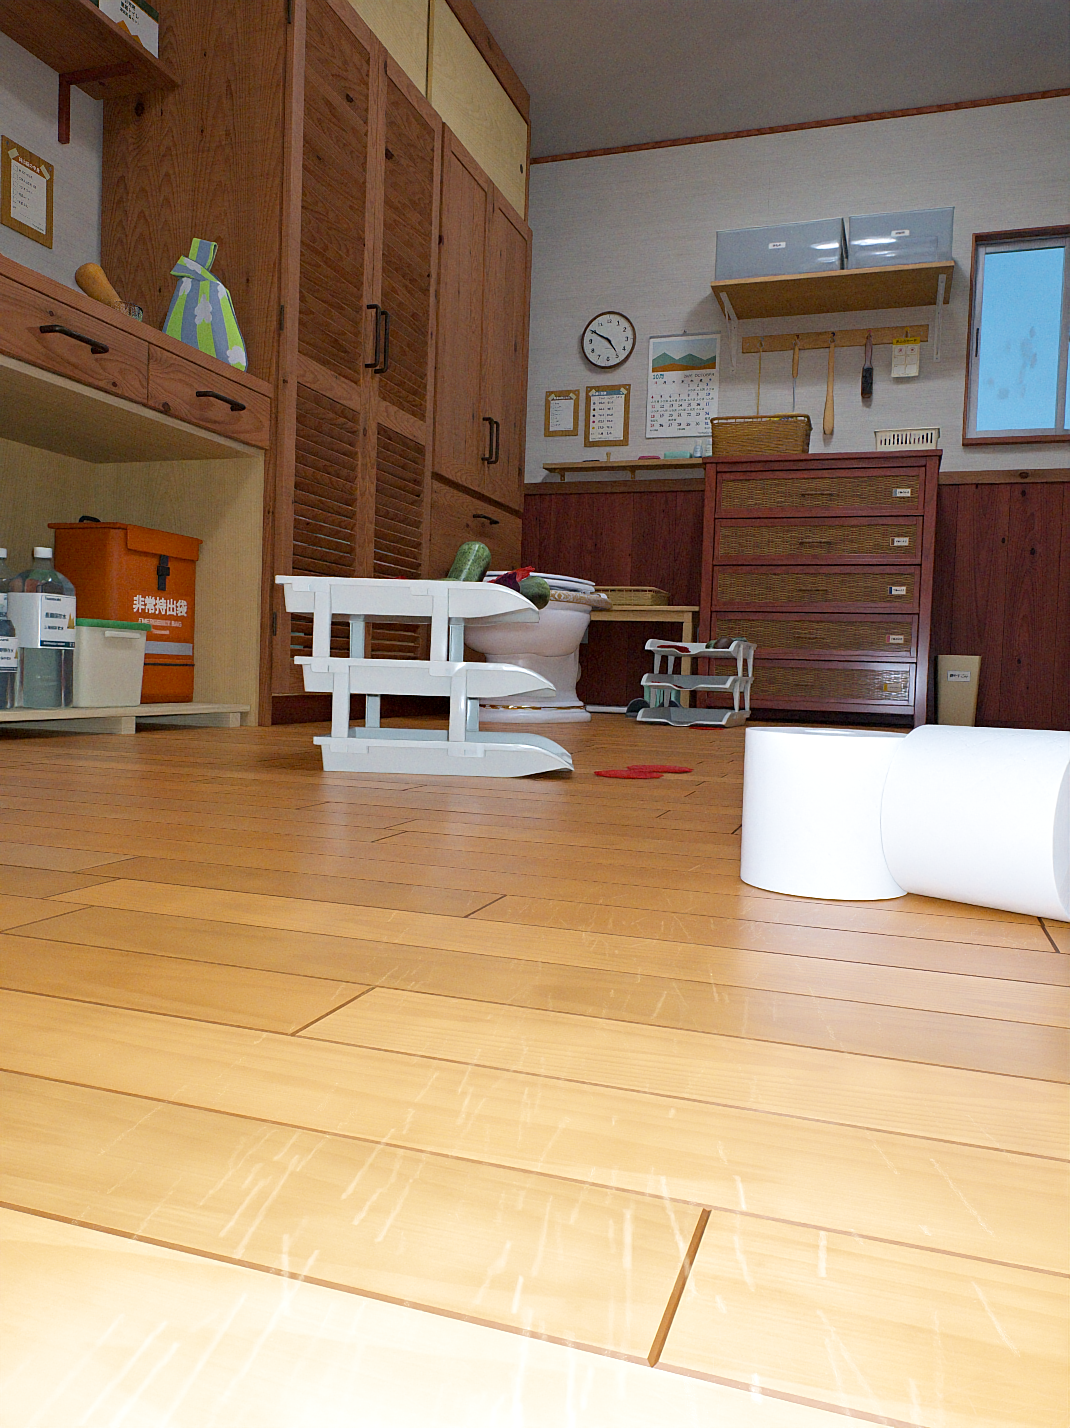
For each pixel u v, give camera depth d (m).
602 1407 0.220
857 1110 0.378
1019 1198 0.317
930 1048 0.446
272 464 2.566
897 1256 0.282
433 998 0.491
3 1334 0.238
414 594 1.512
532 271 4.680
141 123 2.659
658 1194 0.312
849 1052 0.438
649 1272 0.271
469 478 3.663
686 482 4.468
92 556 2.344
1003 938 0.647
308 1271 0.266
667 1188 0.316
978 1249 0.288
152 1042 0.422
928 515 3.737
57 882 0.716
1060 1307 0.262
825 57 3.833
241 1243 0.278
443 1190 0.310
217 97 2.586
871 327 4.231
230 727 2.507
